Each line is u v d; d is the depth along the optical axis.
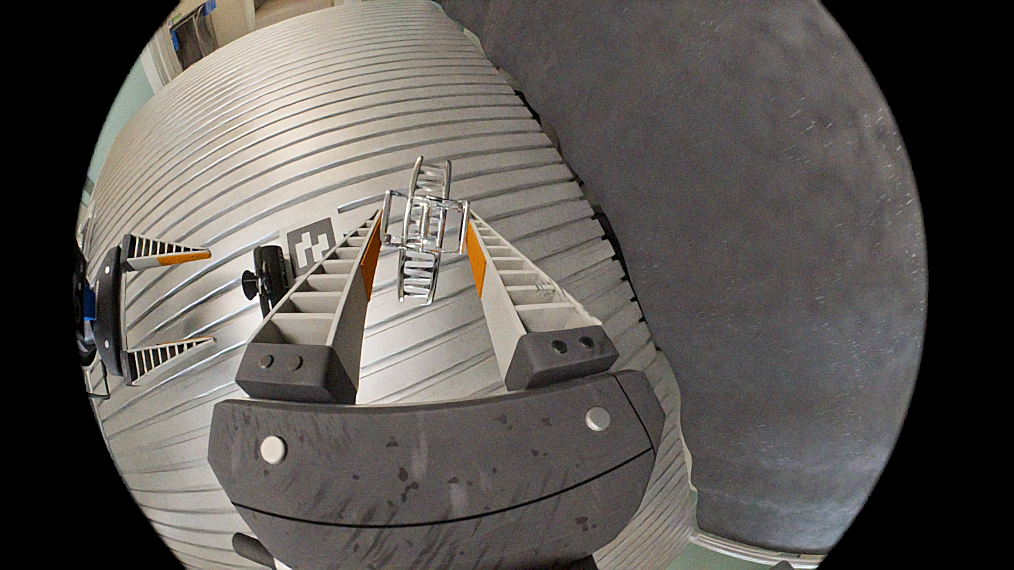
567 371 0.065
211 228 0.173
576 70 0.289
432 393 0.231
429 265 0.263
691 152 0.218
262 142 0.218
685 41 0.140
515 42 0.343
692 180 0.233
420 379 0.231
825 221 0.096
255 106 0.219
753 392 0.218
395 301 0.242
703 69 0.146
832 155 0.067
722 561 0.353
